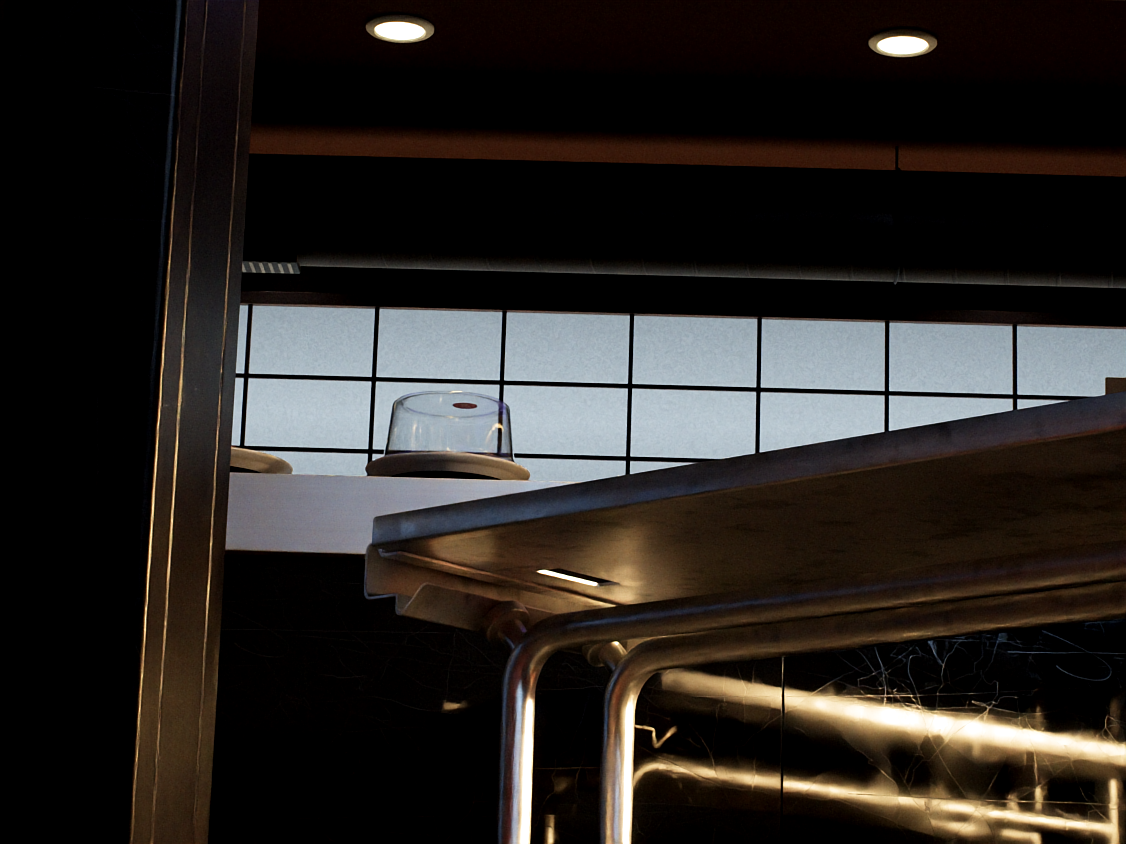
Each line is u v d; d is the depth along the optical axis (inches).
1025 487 76.15
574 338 315.25
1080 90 282.27
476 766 102.12
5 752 27.03
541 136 299.73
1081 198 292.50
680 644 88.64
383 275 319.24
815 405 313.28
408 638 103.21
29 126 28.48
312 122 297.68
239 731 102.47
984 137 295.90
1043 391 313.44
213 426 31.40
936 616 82.69
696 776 101.97
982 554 84.45
